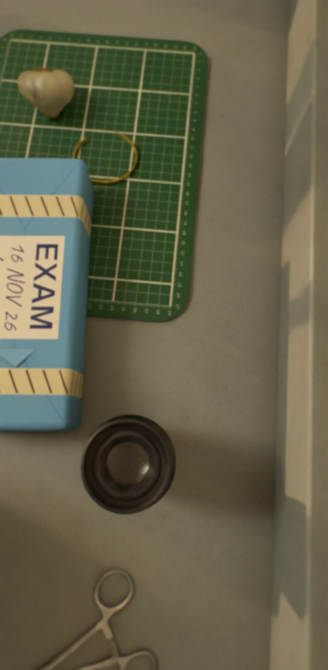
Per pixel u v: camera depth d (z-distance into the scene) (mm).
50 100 350
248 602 289
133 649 282
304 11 345
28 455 312
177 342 332
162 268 344
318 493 235
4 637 284
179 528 300
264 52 400
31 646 283
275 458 311
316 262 268
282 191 364
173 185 362
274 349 331
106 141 373
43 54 395
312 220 276
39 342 284
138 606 288
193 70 391
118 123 377
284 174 363
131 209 356
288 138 361
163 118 378
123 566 294
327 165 285
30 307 290
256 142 376
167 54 395
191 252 347
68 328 286
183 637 284
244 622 286
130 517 302
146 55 395
